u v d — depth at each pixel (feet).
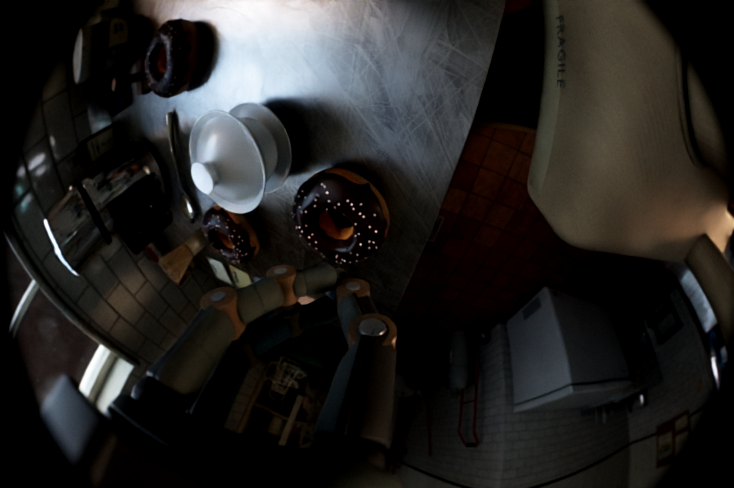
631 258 2.919
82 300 0.620
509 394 4.065
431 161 0.567
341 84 0.468
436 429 6.518
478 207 3.591
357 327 0.226
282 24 0.349
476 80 0.385
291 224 0.864
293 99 0.515
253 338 0.242
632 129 0.172
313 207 0.608
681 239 0.189
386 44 0.374
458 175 3.310
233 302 0.207
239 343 0.223
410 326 6.851
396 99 0.472
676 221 0.183
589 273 3.679
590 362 2.657
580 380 2.392
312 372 3.604
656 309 3.241
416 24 0.322
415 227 0.733
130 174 0.608
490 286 4.810
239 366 0.204
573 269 3.774
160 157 0.756
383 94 0.470
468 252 4.313
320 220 0.687
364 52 0.398
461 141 0.505
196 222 1.047
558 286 4.229
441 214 3.895
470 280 4.843
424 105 0.466
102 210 0.482
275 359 3.806
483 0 0.227
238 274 1.291
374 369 0.174
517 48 0.585
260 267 1.159
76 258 0.350
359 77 0.448
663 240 0.239
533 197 0.612
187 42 0.297
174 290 1.837
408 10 0.297
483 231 3.885
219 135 0.399
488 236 3.926
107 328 0.881
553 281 4.178
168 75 0.345
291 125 0.575
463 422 5.146
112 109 0.509
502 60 0.762
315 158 0.640
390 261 0.871
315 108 0.527
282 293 0.263
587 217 0.356
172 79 0.366
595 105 0.225
